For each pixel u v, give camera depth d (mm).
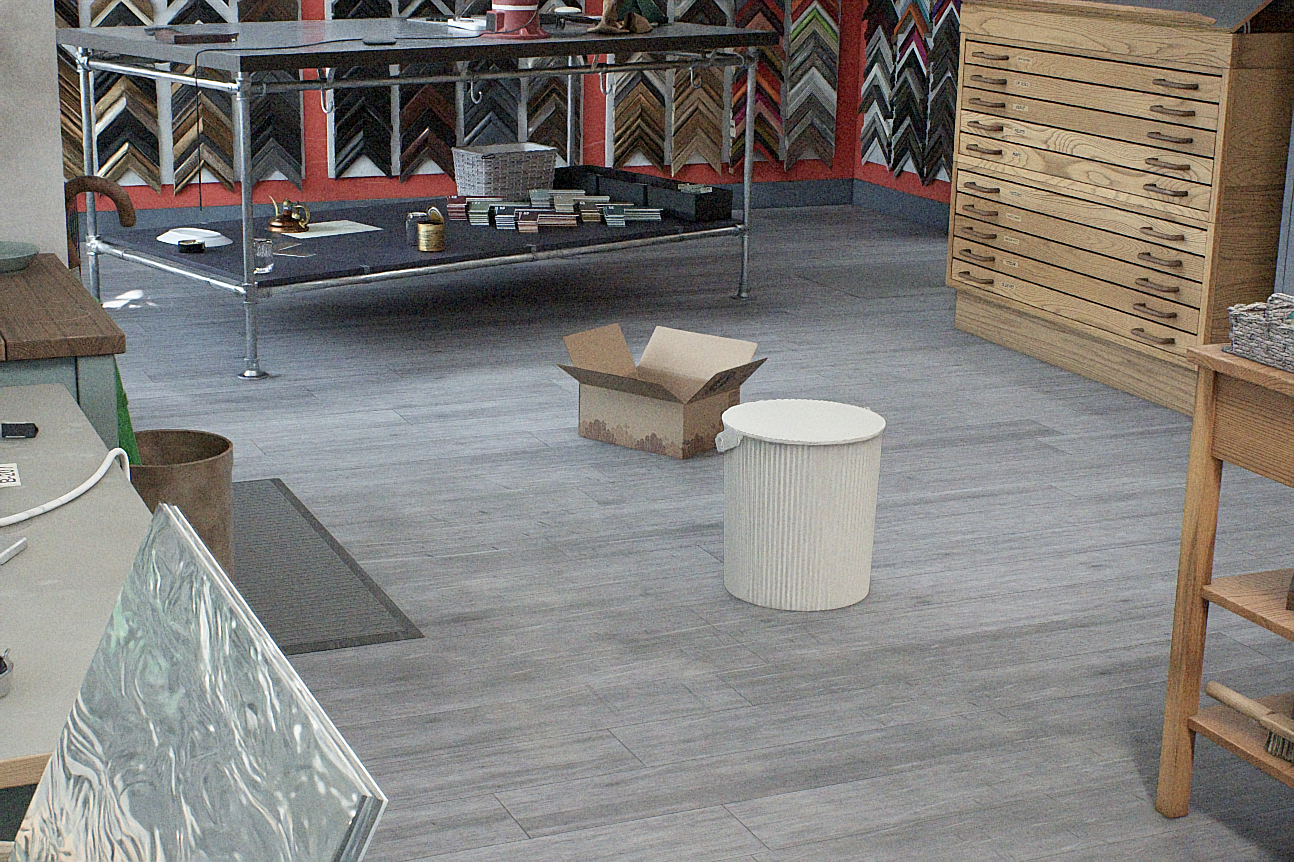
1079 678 3493
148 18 7275
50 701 1384
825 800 3006
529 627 3676
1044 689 3441
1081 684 3466
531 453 4790
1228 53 4941
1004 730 3270
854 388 5475
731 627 3697
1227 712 2950
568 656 3543
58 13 7124
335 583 3864
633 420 4831
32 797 1321
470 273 6954
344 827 789
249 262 5368
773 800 3003
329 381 5430
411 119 7738
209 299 6441
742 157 8334
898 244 7696
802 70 8358
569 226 6343
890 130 8278
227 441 3060
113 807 1032
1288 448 2679
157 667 1047
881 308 6521
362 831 784
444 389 5372
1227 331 5152
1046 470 4740
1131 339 5402
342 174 7707
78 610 1555
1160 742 3237
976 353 5918
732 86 8260
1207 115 5040
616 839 2870
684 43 6141
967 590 3919
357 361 5661
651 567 4012
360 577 3905
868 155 8453
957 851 2856
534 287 6739
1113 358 5532
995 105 5828
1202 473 2831
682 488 4539
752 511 3771
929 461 4794
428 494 4455
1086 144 5502
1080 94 5507
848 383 5529
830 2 8336
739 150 8326
